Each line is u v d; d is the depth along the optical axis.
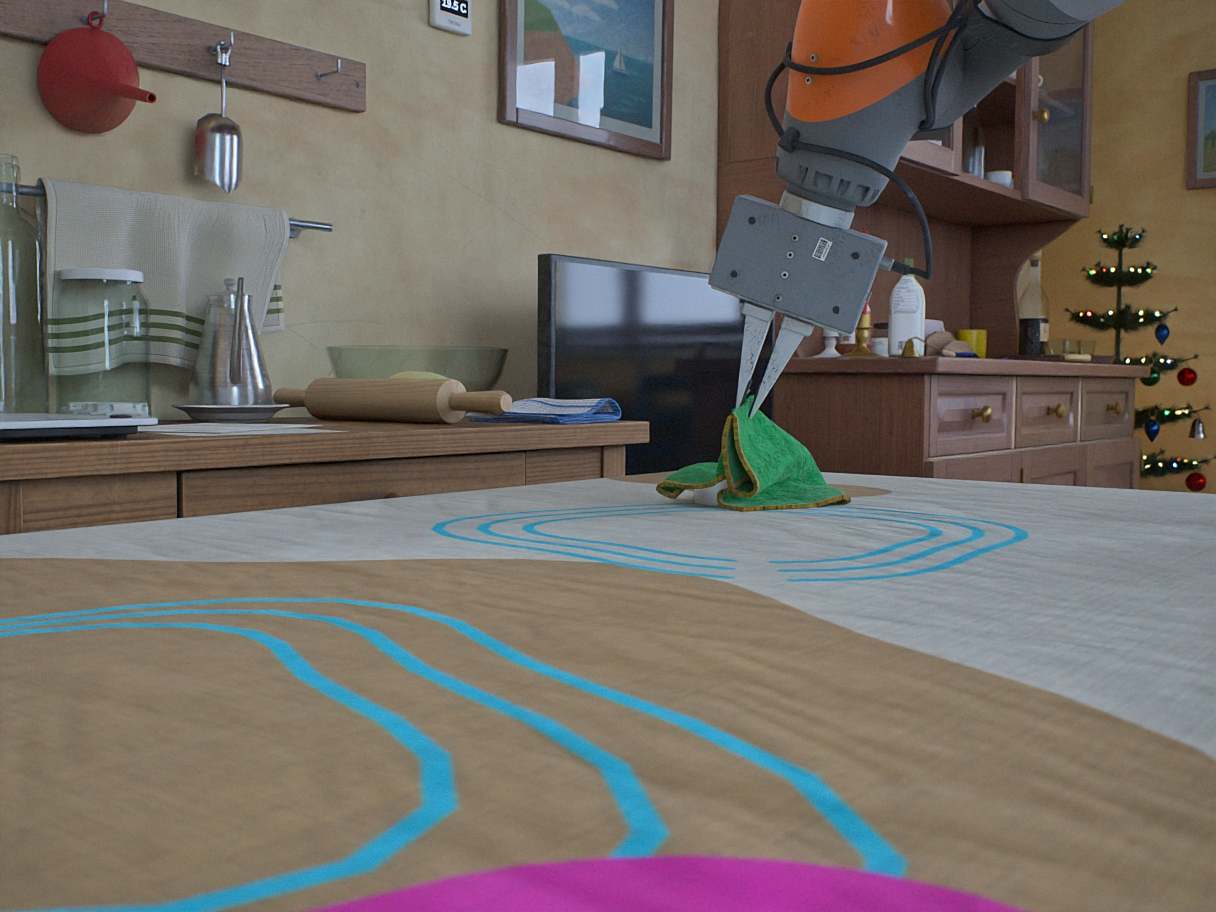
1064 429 2.854
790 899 0.279
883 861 0.302
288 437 1.184
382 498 1.306
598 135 2.193
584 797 0.347
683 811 0.336
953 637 0.568
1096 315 3.635
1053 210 3.164
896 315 2.498
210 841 0.312
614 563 0.791
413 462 1.338
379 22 1.824
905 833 0.321
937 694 0.464
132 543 0.870
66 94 1.418
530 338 2.109
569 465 1.545
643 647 0.542
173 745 0.393
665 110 2.342
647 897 0.280
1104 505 1.187
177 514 1.128
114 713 0.430
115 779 0.359
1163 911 0.274
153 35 1.525
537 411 1.593
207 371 1.487
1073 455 2.853
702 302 2.147
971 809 0.339
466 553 0.831
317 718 0.425
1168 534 0.961
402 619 0.602
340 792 0.350
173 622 0.590
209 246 1.563
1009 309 3.450
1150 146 3.757
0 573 0.733
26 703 0.442
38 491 1.021
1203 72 3.633
